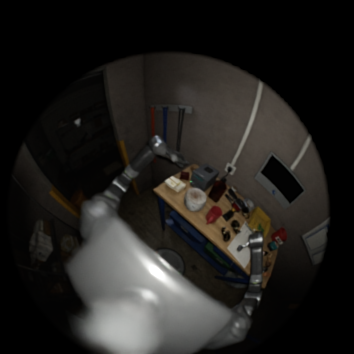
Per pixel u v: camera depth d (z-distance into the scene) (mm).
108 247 129
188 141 809
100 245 129
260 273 254
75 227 1132
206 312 84
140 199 1837
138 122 876
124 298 71
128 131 893
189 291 105
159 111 710
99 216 190
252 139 391
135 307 59
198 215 656
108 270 112
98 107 1369
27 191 268
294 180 256
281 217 487
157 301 95
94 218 182
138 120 852
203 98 380
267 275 390
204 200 599
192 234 1052
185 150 917
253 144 410
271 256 444
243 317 97
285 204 392
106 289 97
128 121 785
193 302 95
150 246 1430
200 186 695
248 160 521
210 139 642
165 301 96
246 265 475
